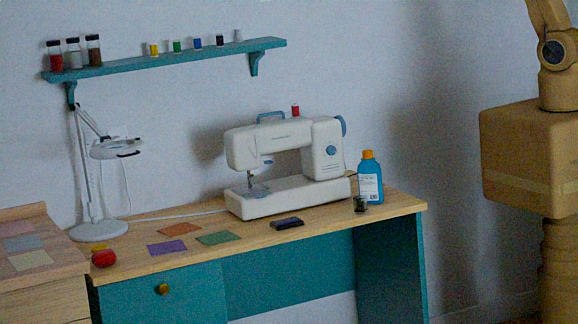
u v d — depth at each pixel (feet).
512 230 14.317
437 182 13.727
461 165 13.827
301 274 13.055
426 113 13.491
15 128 11.512
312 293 13.160
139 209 12.214
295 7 12.552
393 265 12.364
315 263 13.106
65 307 10.138
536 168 10.451
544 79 10.624
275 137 11.572
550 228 11.042
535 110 10.823
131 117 11.996
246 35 12.370
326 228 11.134
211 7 12.148
